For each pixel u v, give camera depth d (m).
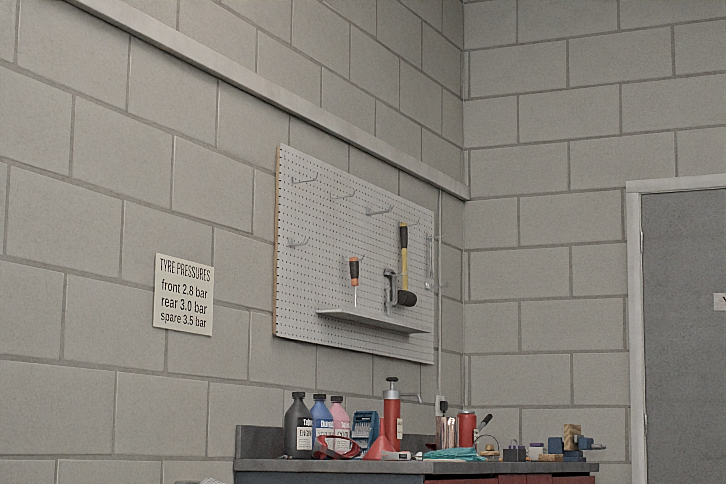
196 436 3.715
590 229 5.503
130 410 3.436
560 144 5.616
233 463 3.879
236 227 3.981
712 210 5.299
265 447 4.022
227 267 3.919
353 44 4.821
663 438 5.247
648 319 5.344
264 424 4.067
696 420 5.203
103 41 3.421
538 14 5.747
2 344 3.002
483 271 5.678
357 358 4.697
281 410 4.170
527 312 5.566
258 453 3.981
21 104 3.110
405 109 5.232
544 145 5.646
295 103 4.311
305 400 4.322
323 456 3.885
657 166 5.421
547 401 5.471
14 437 3.019
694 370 5.235
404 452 3.736
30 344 3.090
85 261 3.299
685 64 5.435
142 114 3.563
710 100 5.369
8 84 3.072
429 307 5.274
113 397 3.372
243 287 3.998
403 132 5.201
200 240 3.794
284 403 4.193
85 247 3.302
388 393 4.622
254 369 4.030
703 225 5.306
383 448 3.862
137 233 3.509
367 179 4.865
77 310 3.258
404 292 4.934
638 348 5.329
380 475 3.684
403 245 5.005
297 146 4.373
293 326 4.222
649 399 5.294
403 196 5.164
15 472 3.017
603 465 5.331
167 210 3.649
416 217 5.205
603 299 5.435
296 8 4.424
